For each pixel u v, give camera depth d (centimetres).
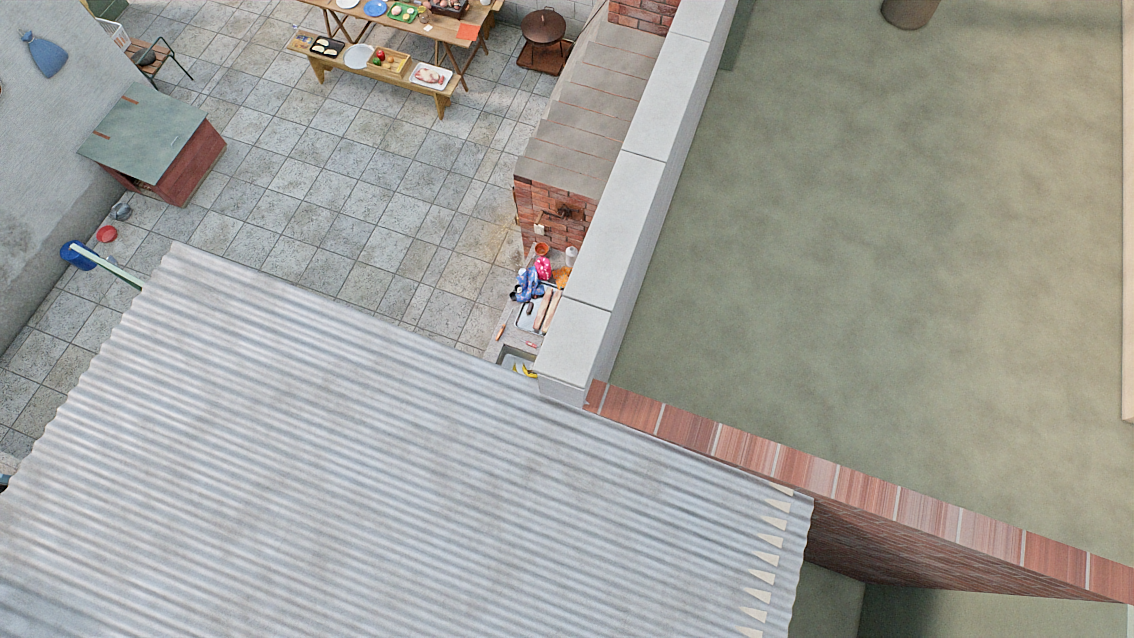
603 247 262.4
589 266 258.9
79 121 518.5
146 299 269.7
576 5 616.1
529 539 248.9
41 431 494.0
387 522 245.7
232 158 599.3
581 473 259.8
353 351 269.6
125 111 540.3
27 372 513.3
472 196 582.4
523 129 613.5
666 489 260.6
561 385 246.5
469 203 579.4
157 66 590.8
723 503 262.3
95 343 523.8
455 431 262.0
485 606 238.1
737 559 253.6
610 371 496.2
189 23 670.0
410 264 554.1
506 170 594.2
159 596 229.5
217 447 250.4
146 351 262.4
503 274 550.3
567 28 647.2
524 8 643.4
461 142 607.0
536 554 247.2
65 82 496.5
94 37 507.2
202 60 649.2
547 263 433.4
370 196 582.2
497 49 655.0
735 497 262.1
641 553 251.2
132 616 227.0
